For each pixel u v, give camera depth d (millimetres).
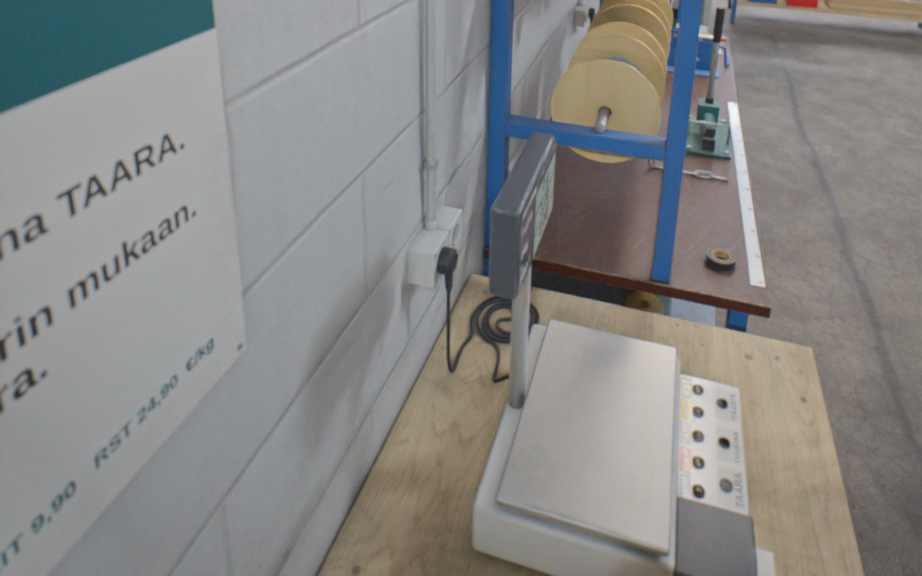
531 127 1386
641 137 1347
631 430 922
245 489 662
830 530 904
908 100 4724
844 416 2114
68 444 442
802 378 1157
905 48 5915
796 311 2577
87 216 438
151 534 536
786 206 3310
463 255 1346
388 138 916
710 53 2617
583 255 1473
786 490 957
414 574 834
